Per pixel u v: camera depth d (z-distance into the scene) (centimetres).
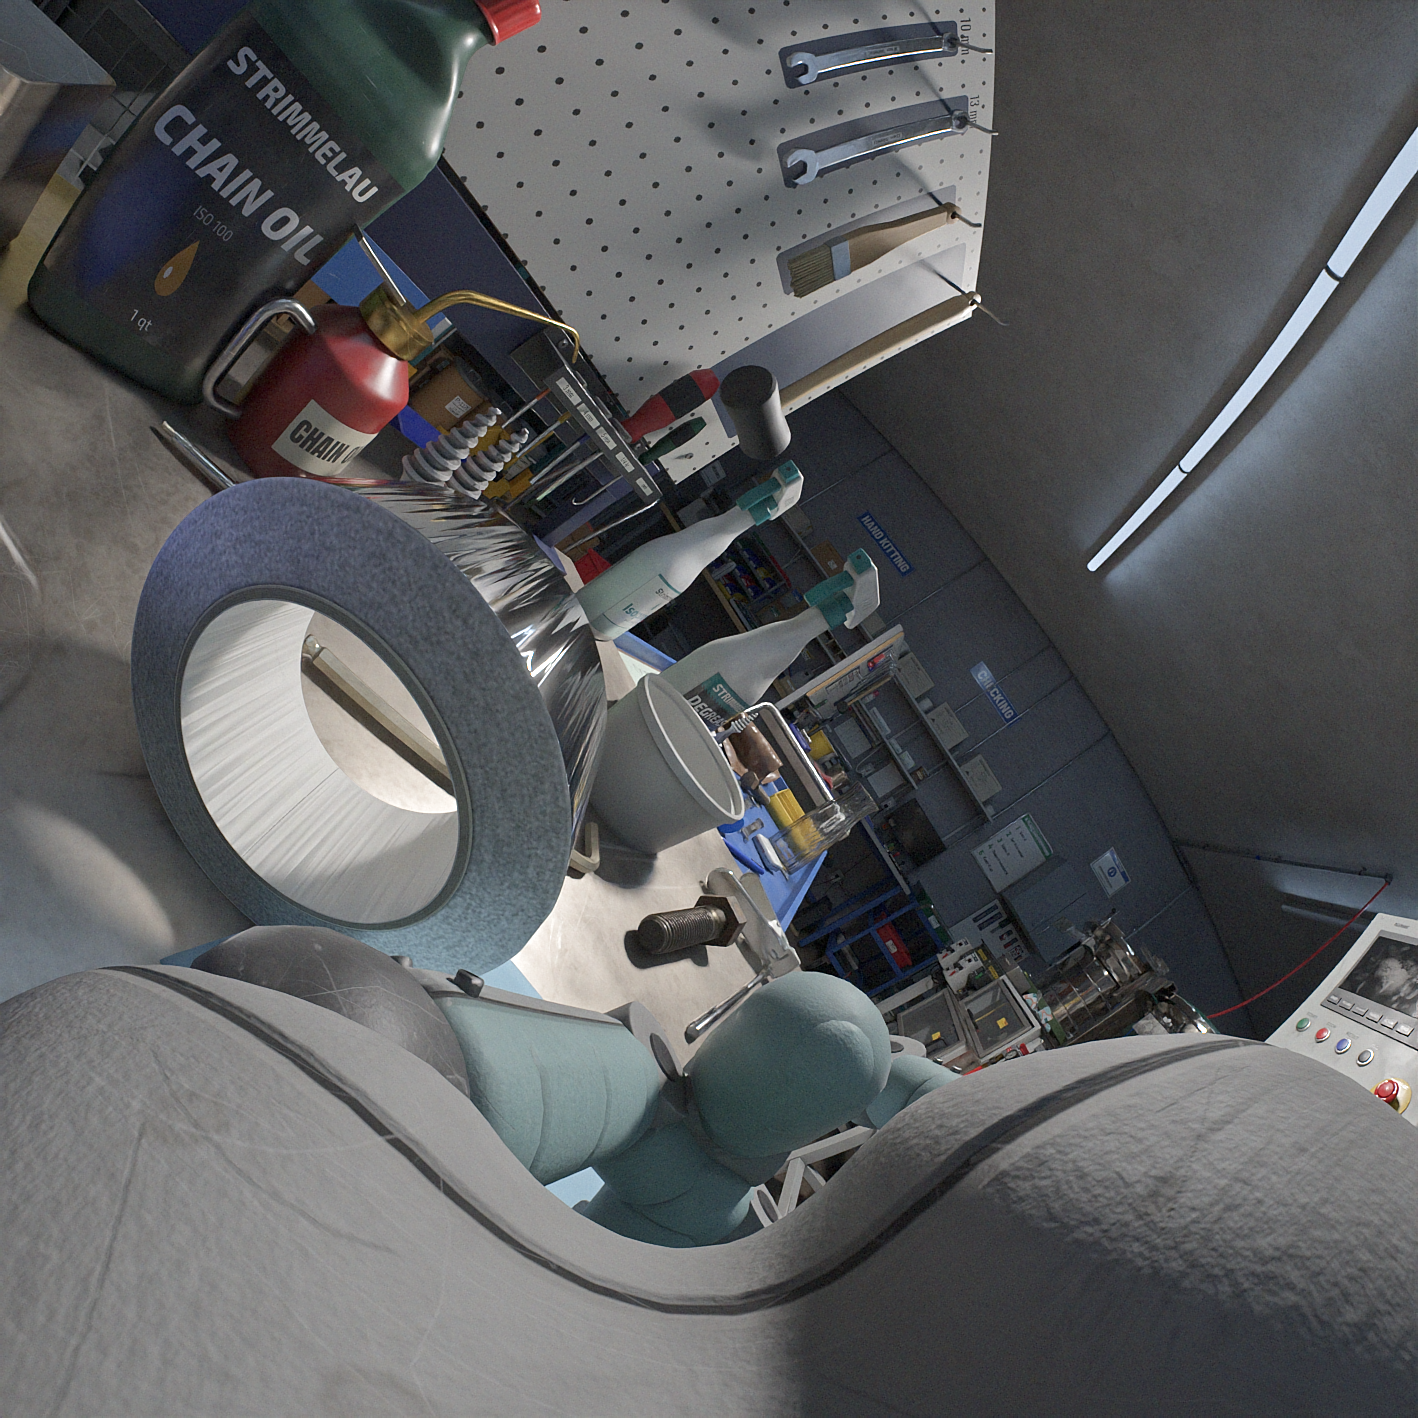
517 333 30.8
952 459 387.6
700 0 13.4
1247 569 172.9
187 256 8.3
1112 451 219.4
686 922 29.6
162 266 7.7
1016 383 255.4
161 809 8.6
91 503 8.2
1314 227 54.9
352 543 7.5
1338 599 126.6
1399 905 117.1
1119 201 114.3
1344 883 161.9
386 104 8.8
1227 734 239.5
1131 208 112.4
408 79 8.5
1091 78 75.9
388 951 10.3
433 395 235.5
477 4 6.9
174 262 8.0
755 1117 6.0
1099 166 108.1
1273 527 146.5
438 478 22.5
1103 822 379.8
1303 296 75.7
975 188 34.3
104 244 5.0
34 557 5.7
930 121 25.5
